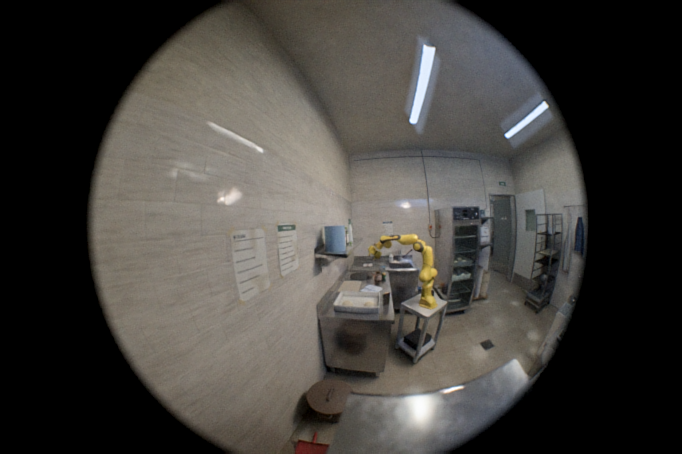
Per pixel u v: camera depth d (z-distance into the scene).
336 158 2.028
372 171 2.869
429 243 2.612
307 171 1.145
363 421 0.117
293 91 0.857
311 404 0.549
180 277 0.264
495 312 1.365
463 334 1.305
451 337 1.357
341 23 0.402
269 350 0.564
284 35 0.461
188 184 0.305
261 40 0.371
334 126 1.956
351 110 1.590
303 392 0.716
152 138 0.140
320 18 0.343
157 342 0.105
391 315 1.076
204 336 0.281
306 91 1.067
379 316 1.089
